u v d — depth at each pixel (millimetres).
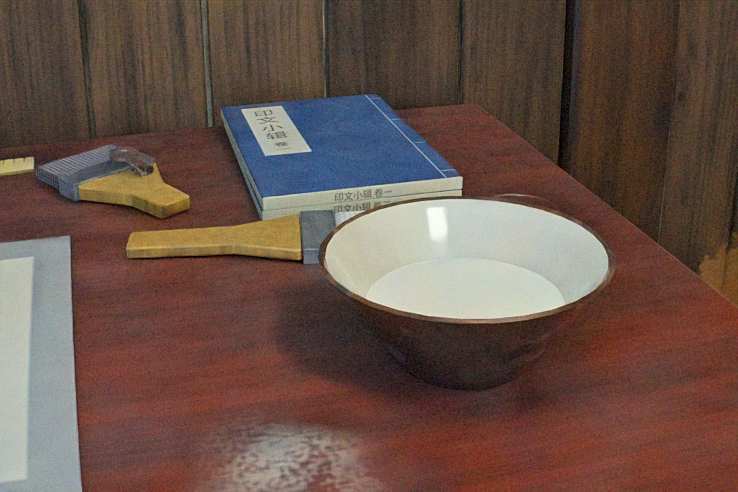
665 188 1251
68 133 1002
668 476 481
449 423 528
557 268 604
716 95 1225
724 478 477
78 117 999
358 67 1073
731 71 1219
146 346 599
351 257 595
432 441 512
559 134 1179
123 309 643
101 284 677
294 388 559
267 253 715
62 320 619
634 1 1117
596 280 548
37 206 809
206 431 517
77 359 582
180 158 921
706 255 1312
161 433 514
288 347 602
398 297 588
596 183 1189
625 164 1192
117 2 971
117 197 807
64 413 521
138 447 502
